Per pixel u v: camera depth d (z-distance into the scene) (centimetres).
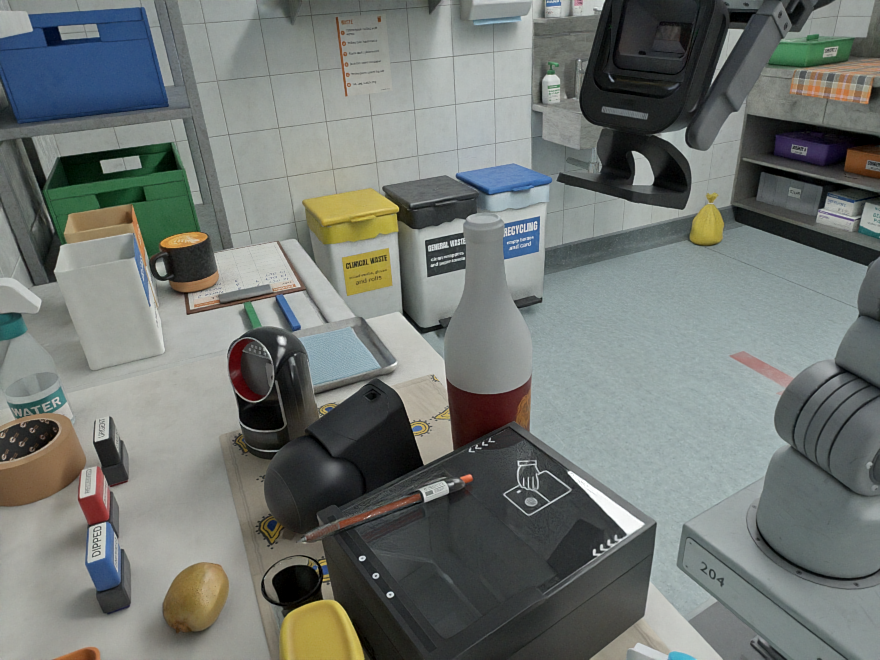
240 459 71.8
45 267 154.1
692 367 249.2
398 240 280.9
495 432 56.4
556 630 43.1
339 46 256.3
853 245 326.7
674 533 175.6
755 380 238.8
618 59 47.7
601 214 347.3
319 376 85.7
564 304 304.6
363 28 257.2
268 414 71.7
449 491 49.4
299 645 34.4
